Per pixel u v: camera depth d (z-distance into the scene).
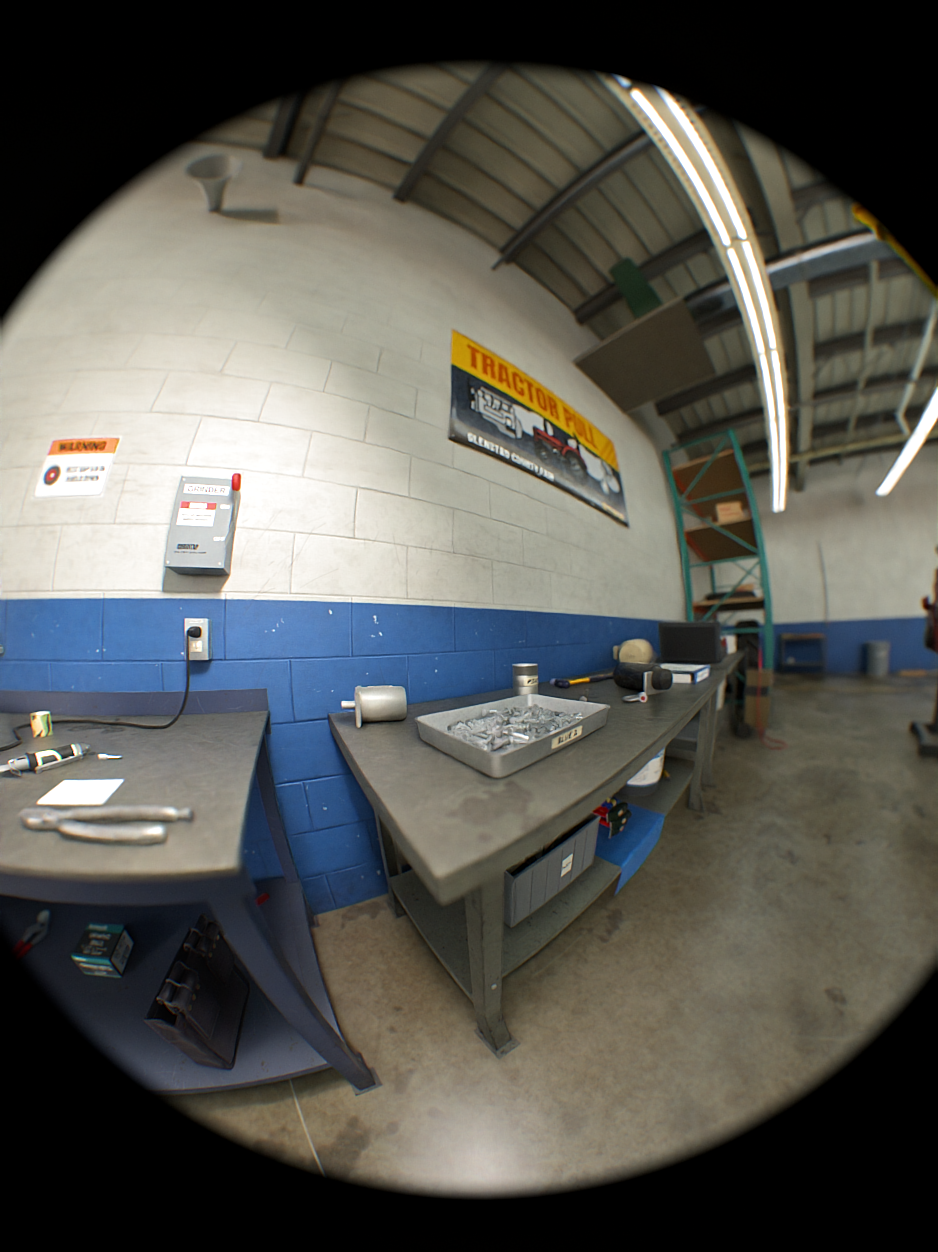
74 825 0.087
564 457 1.687
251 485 0.691
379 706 0.725
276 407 0.709
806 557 4.195
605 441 2.124
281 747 0.735
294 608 0.788
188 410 0.521
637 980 0.424
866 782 0.771
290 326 0.678
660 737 0.553
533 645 1.414
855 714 1.666
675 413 3.884
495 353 1.365
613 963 0.509
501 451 1.334
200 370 0.511
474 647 1.198
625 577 2.107
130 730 0.371
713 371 1.673
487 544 1.262
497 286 1.467
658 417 3.756
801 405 2.043
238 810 0.246
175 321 0.385
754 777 1.373
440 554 1.115
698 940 0.490
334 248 0.694
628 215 0.918
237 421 0.634
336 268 0.733
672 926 0.586
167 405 0.469
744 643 2.744
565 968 0.526
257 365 0.637
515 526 1.375
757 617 5.281
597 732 0.621
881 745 0.986
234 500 0.569
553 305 2.004
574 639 1.630
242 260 0.448
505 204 1.020
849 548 3.304
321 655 0.836
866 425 1.886
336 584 0.872
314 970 0.353
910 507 1.890
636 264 1.474
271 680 0.736
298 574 0.797
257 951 0.164
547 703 0.826
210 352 0.515
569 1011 0.374
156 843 0.143
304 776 0.768
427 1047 0.280
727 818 1.081
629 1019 0.306
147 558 0.503
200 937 0.211
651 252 1.259
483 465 1.268
